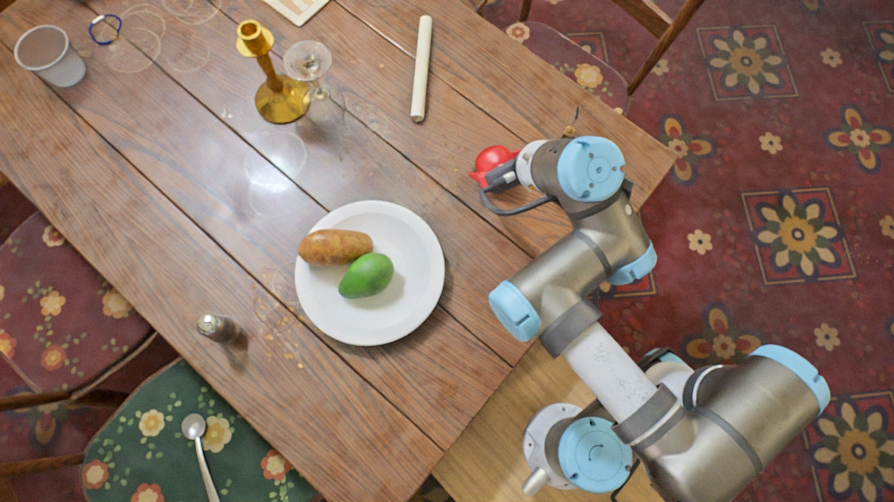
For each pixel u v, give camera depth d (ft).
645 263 1.796
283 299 2.579
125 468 3.180
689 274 5.177
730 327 5.024
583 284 1.730
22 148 2.797
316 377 2.470
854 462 4.669
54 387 3.314
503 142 2.863
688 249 5.255
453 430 2.411
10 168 2.761
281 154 2.814
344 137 2.852
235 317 2.547
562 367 2.912
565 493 2.717
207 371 2.467
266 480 3.179
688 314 5.055
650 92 5.801
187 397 3.315
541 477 2.576
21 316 3.446
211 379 2.456
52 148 2.801
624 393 1.584
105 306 3.479
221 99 2.909
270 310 2.561
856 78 5.924
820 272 5.210
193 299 2.569
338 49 3.024
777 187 5.483
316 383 2.461
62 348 3.389
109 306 3.479
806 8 6.211
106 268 2.607
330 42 3.038
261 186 2.757
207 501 3.136
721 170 5.529
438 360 2.505
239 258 2.637
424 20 3.005
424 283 2.534
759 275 5.188
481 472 2.741
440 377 2.481
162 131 2.843
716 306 5.084
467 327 2.556
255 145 2.827
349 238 2.446
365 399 2.444
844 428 4.758
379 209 2.624
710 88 5.835
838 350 4.976
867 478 4.629
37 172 2.757
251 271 2.618
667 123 5.687
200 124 2.861
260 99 2.867
